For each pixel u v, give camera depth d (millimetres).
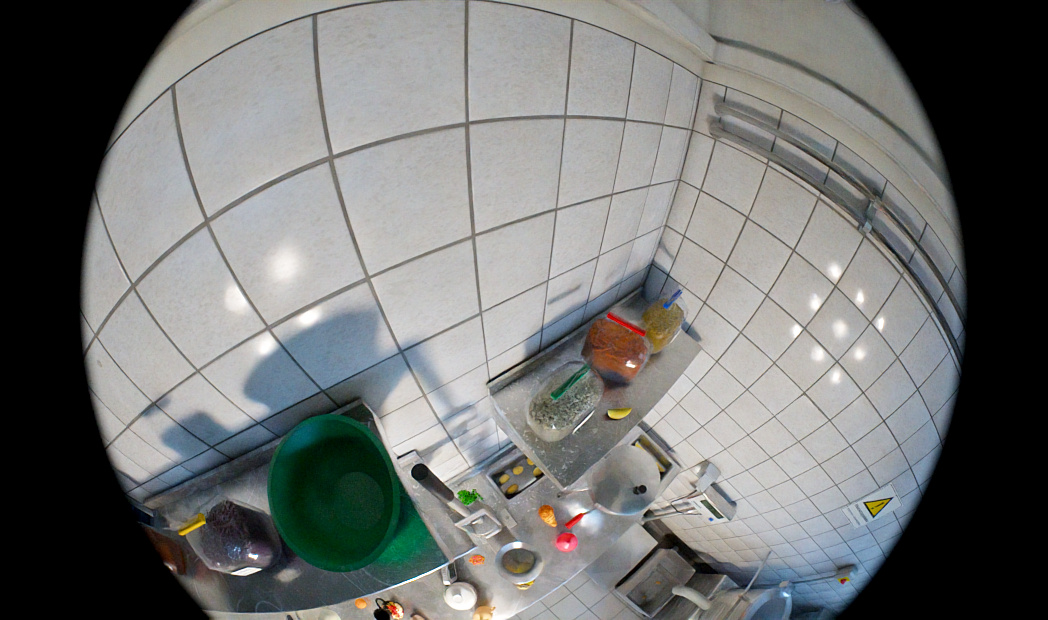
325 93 155
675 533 1268
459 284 408
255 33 65
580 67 288
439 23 168
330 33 117
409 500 320
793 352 507
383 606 492
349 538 244
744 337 648
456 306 431
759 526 656
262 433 288
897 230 157
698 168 589
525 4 190
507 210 379
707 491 848
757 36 250
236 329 203
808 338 457
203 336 167
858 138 177
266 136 139
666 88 402
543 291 557
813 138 286
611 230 583
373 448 321
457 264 383
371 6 119
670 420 1044
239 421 245
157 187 64
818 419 439
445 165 283
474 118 265
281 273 222
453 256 370
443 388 543
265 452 287
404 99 207
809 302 437
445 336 455
